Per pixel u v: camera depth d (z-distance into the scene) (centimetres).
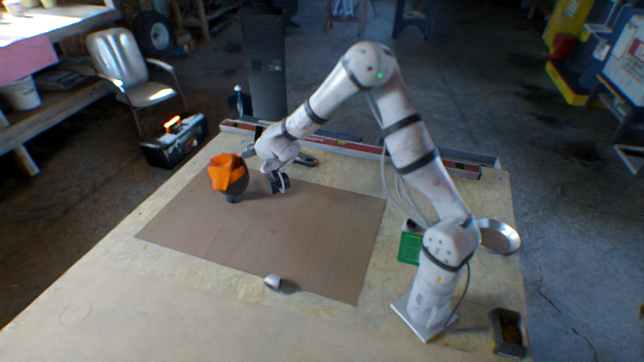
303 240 113.0
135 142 334.2
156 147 286.1
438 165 71.4
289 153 90.2
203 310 92.2
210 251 109.0
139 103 305.7
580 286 212.5
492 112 389.6
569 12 502.0
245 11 288.5
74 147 326.5
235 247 110.4
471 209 125.5
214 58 515.4
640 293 209.0
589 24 388.2
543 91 435.0
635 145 338.6
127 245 110.9
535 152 327.3
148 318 90.3
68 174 294.3
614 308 201.1
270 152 97.6
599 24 409.7
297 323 89.6
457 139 344.1
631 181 294.2
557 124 369.7
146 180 289.0
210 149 154.3
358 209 124.6
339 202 127.5
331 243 112.1
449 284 77.4
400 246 111.1
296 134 85.6
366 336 87.1
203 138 333.7
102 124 360.5
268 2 807.0
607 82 360.9
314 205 126.1
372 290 98.8
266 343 85.5
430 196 75.9
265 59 301.5
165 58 490.6
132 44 330.3
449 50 553.8
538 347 182.9
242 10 291.1
